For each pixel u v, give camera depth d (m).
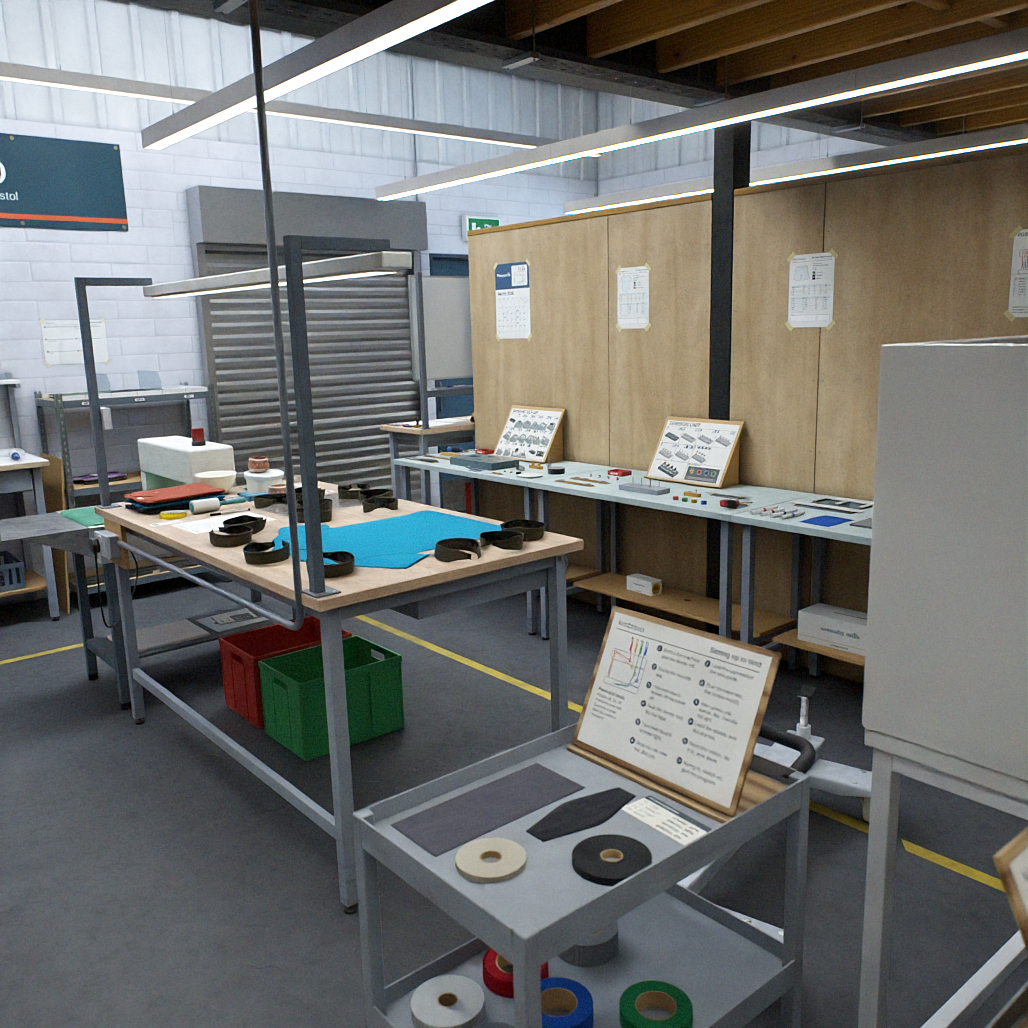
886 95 4.111
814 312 3.876
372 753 3.462
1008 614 1.280
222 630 4.290
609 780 1.542
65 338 5.537
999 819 2.891
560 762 1.610
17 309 5.355
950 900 2.499
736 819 1.358
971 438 1.282
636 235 4.547
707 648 1.512
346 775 2.437
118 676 3.899
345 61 2.456
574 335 4.980
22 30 5.232
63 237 5.457
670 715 1.526
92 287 5.596
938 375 1.304
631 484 4.226
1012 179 3.222
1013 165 3.213
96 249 5.582
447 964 1.569
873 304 3.675
